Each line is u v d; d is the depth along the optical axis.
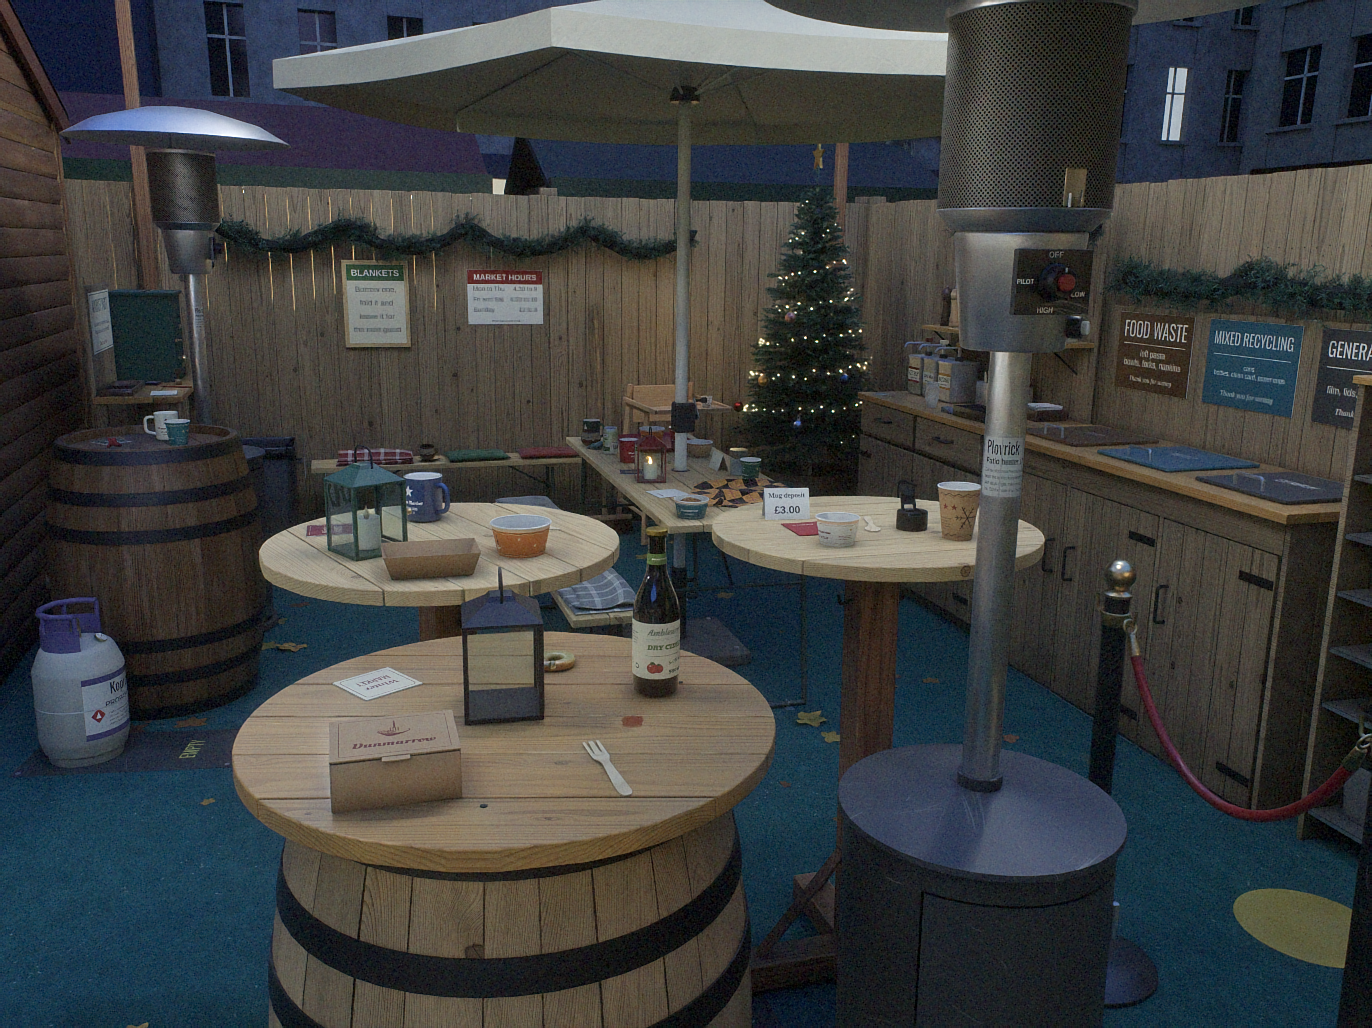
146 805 3.426
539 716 1.622
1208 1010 2.579
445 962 1.365
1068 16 1.512
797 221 6.423
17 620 4.557
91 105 10.165
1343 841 3.328
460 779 1.389
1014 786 1.878
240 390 6.217
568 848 1.298
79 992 2.589
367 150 10.179
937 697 4.318
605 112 5.331
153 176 4.514
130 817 3.356
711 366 6.939
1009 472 1.738
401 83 4.503
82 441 4.130
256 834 3.263
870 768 1.988
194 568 3.929
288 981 1.494
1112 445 4.309
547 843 1.292
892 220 6.701
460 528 2.418
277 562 2.144
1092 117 1.550
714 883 1.532
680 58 3.056
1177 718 3.722
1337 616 3.183
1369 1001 1.959
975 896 1.695
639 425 6.890
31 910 2.898
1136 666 2.471
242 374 6.203
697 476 4.497
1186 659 3.667
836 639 4.939
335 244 6.195
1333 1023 2.550
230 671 4.131
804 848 3.220
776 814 3.409
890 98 4.900
